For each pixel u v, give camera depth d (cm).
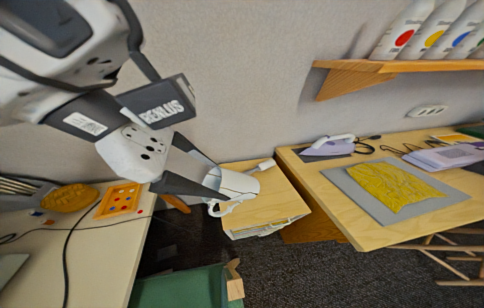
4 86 6.2
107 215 53.5
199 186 15.6
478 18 29.0
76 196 56.0
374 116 71.6
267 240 105.9
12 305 36.0
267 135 67.6
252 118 56.7
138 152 10.8
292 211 52.0
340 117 67.0
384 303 78.8
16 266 41.2
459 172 59.6
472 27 30.2
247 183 24.8
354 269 91.3
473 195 49.9
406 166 61.4
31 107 7.7
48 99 7.8
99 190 66.5
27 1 5.1
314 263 94.1
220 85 43.0
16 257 41.6
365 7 34.0
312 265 93.2
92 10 5.6
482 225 114.1
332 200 48.6
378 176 56.0
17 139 44.8
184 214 123.5
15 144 46.1
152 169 11.0
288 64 41.7
